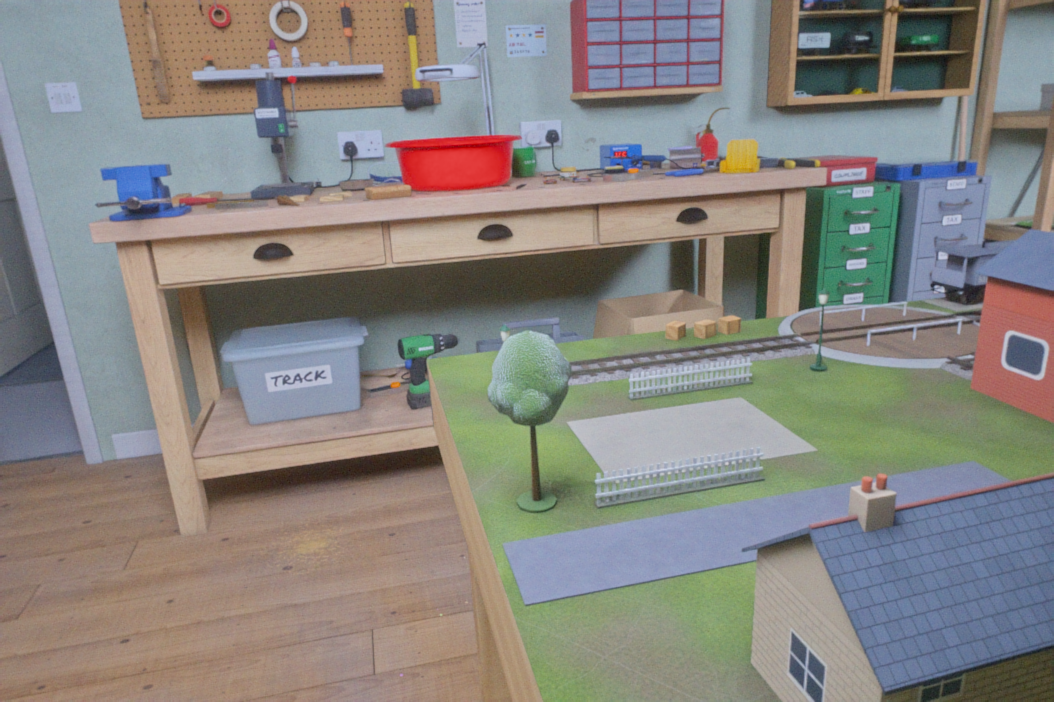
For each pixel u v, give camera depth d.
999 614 0.323
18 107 2.213
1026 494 0.360
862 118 2.864
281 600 1.756
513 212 2.015
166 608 1.749
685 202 2.122
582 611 0.467
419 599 1.732
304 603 1.744
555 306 2.798
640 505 0.589
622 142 2.672
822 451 0.663
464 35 2.441
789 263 2.247
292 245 1.906
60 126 2.252
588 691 0.402
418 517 2.093
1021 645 0.317
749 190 2.097
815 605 0.347
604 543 0.538
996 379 0.754
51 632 1.686
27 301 3.923
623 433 0.721
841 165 2.533
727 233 2.197
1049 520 0.353
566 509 0.589
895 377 0.830
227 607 1.741
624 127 2.657
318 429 2.123
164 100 2.261
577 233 2.074
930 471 0.615
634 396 0.810
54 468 2.537
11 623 1.725
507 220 2.017
